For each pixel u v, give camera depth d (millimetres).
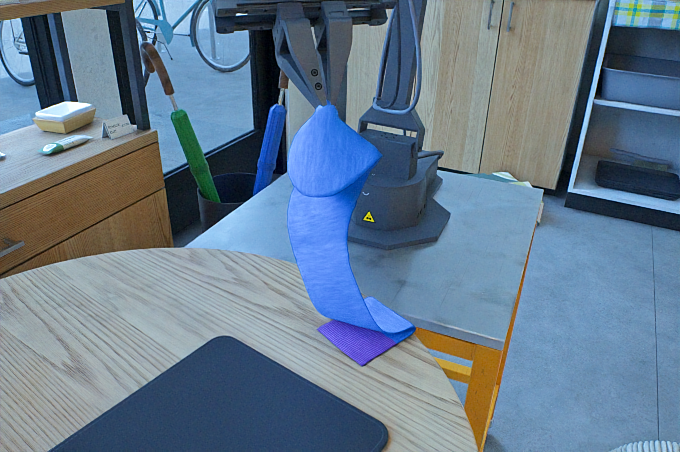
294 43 411
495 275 751
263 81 2477
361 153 425
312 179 431
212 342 516
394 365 500
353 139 425
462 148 2620
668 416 1391
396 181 826
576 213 2428
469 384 678
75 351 505
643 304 1828
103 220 1267
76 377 476
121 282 607
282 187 993
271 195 962
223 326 544
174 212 2129
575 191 2382
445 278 742
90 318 549
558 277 1967
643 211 2332
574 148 2797
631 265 2048
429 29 2448
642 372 1537
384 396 466
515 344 1640
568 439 1326
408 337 535
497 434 1339
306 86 435
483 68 2414
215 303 577
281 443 415
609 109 2632
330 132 423
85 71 1524
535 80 2336
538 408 1415
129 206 1334
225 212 1388
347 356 509
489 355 647
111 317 551
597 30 2519
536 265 2037
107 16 1569
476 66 2424
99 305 568
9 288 590
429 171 961
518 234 855
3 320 542
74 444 408
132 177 1319
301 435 422
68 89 1413
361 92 2734
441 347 673
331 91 425
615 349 1624
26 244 1092
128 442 411
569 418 1386
